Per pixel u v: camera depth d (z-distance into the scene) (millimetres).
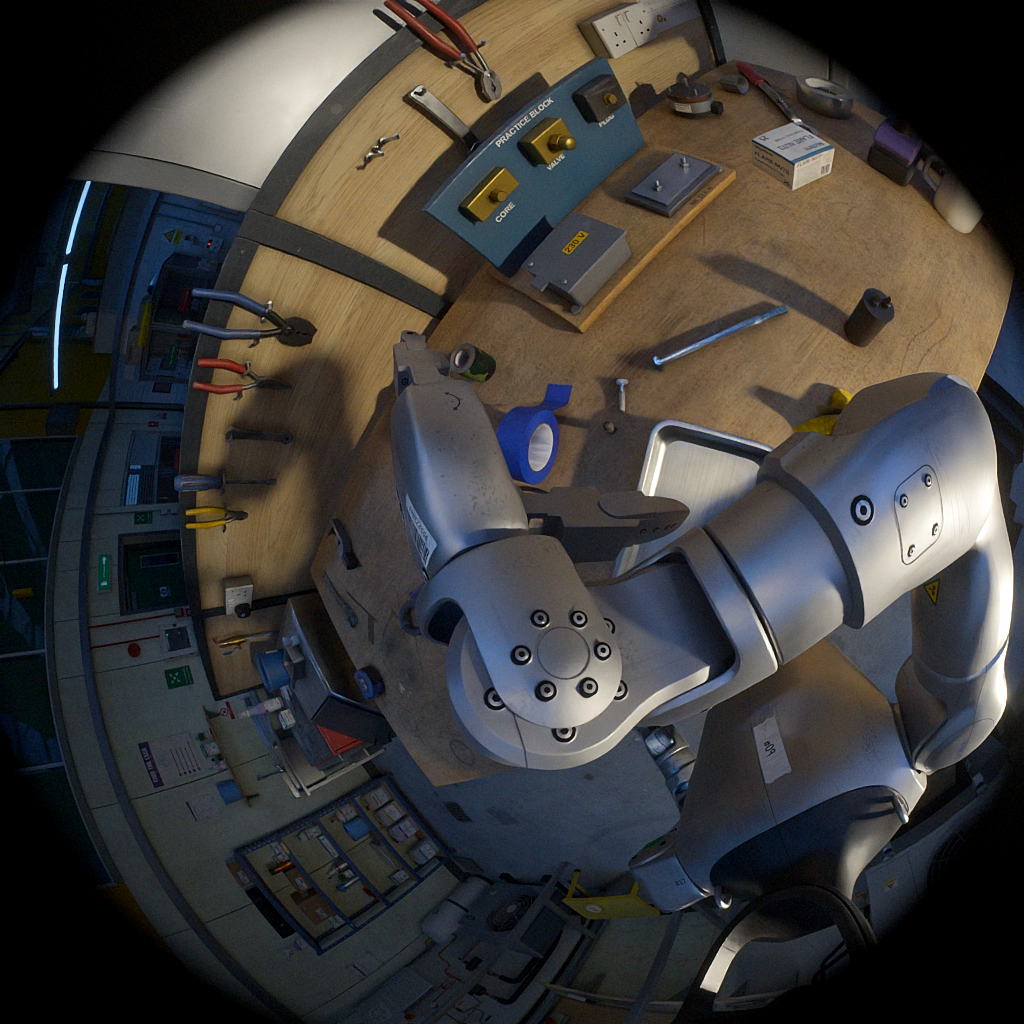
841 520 55
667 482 341
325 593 795
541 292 388
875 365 184
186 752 1387
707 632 84
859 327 169
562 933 1071
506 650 75
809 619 62
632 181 289
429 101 175
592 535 132
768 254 232
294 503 682
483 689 73
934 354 123
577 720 67
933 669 55
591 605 89
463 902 1572
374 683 651
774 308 240
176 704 1601
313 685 810
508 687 70
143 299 1540
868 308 139
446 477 104
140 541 2184
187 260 1750
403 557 589
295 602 846
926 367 136
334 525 692
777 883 66
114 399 2126
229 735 1826
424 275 457
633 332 346
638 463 360
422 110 193
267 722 1846
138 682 1395
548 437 396
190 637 2054
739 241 249
